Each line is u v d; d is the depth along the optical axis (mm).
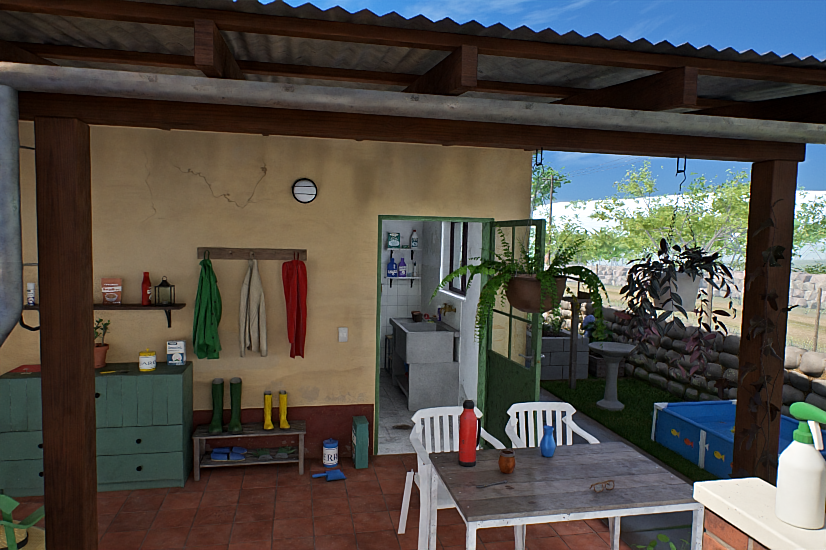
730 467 4429
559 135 2076
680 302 2055
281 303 4630
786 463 1098
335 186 4648
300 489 4187
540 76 2338
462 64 1650
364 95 1764
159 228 4398
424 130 1973
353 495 4109
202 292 4338
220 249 4483
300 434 4424
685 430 4943
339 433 4797
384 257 8056
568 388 7183
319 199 4630
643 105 2010
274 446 4694
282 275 4482
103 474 4032
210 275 4372
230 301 4547
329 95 1745
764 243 2303
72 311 1779
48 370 1778
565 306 9785
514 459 2734
